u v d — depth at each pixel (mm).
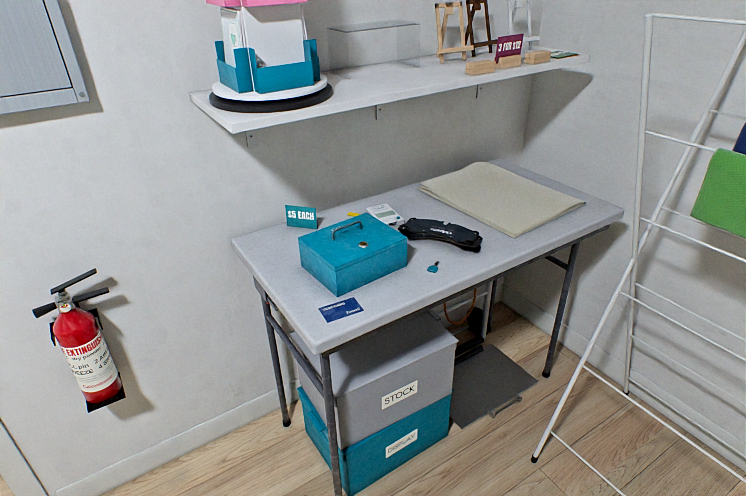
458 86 1173
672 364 1605
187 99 1136
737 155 901
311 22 1216
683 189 1407
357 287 1112
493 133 1745
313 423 1429
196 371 1489
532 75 1725
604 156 1588
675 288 1518
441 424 1577
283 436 1647
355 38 1298
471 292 2100
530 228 1320
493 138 1756
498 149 1796
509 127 1777
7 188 1020
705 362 1507
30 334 1174
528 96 1760
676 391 1623
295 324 1024
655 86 1387
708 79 1269
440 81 1158
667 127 1393
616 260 1667
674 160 1404
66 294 1111
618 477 1491
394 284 1124
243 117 946
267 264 1209
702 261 1422
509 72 1244
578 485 1472
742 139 1093
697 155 1347
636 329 1682
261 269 1191
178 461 1576
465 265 1183
